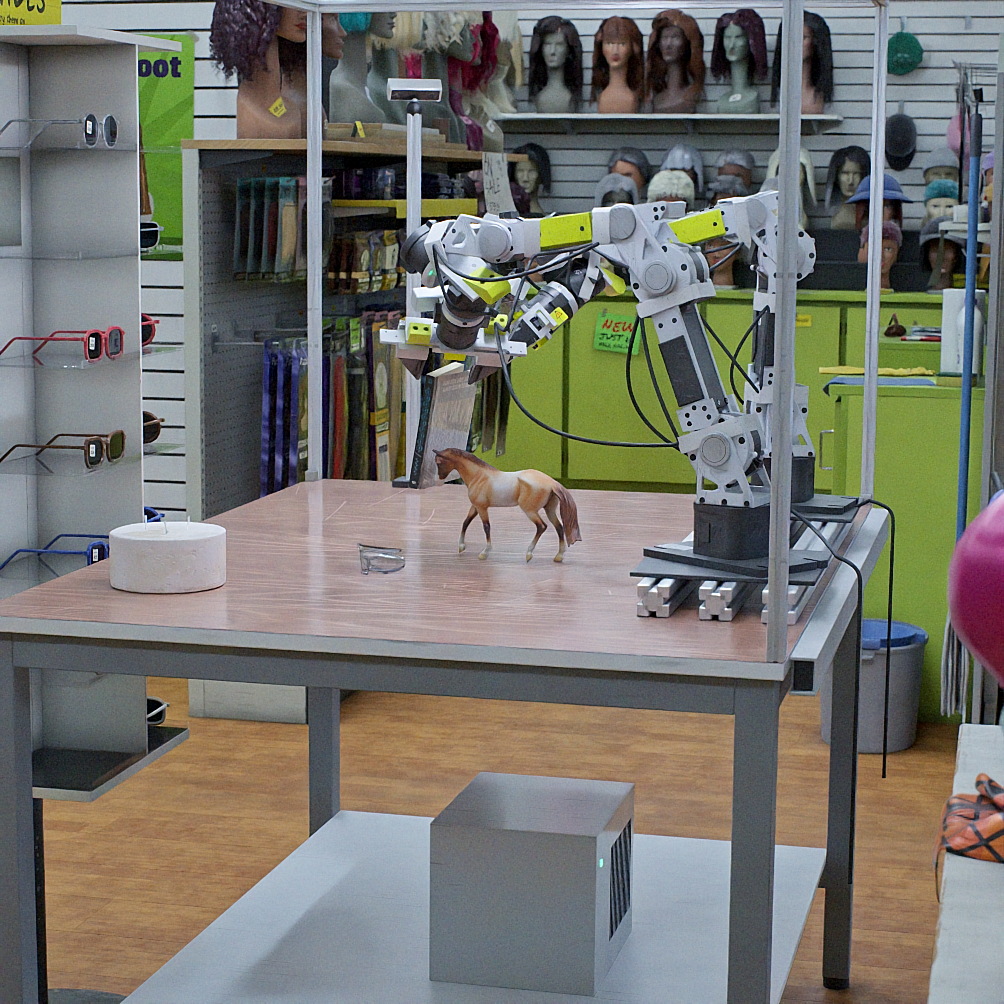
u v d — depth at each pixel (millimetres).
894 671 5206
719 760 5174
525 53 10339
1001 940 1606
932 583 5509
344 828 3802
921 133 9968
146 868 4316
